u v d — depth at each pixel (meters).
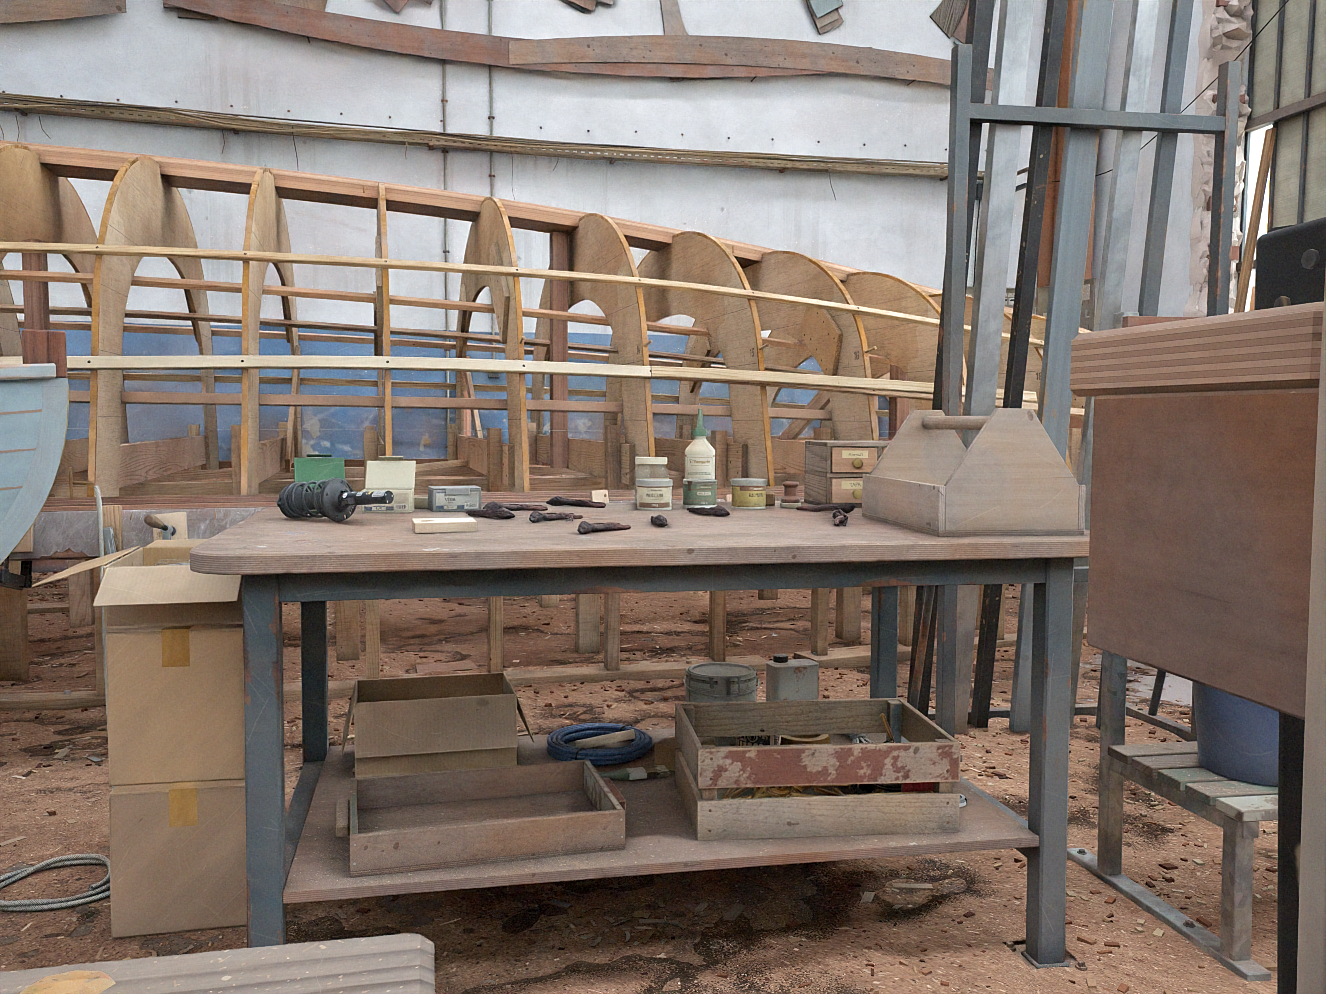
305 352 7.151
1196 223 6.874
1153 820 2.744
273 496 3.424
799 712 2.271
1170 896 2.273
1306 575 0.242
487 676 2.537
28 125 6.763
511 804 2.098
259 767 1.710
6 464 2.526
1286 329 0.248
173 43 6.885
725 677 2.441
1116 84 7.678
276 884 1.727
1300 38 6.515
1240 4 6.720
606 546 1.742
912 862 2.465
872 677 2.726
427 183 7.227
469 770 2.118
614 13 7.386
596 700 3.847
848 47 7.604
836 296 4.352
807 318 4.591
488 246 4.554
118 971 0.323
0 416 2.497
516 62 7.185
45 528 3.248
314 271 7.129
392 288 7.228
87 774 3.073
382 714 2.266
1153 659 0.292
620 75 7.420
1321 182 6.359
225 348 7.057
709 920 2.187
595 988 1.908
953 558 1.840
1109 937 2.103
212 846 2.136
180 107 6.916
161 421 7.014
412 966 0.325
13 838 2.615
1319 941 0.187
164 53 6.879
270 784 1.715
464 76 7.228
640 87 7.451
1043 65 3.145
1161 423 0.288
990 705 3.772
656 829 1.999
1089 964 2.000
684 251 4.866
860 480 2.520
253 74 6.983
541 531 1.967
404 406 3.922
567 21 7.331
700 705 2.247
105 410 3.514
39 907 2.231
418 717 2.281
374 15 7.098
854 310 4.177
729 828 1.950
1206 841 2.609
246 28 6.959
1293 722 0.329
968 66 3.059
